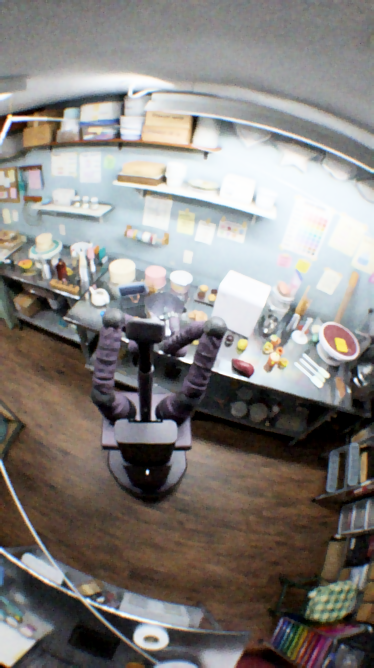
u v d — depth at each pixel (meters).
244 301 1.629
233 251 1.935
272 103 0.845
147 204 1.838
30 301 2.380
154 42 0.233
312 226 1.587
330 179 1.306
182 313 1.908
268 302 1.923
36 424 1.989
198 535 1.582
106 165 1.654
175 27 0.162
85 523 1.494
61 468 1.778
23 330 2.678
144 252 2.171
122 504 1.684
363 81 0.184
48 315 2.511
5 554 0.614
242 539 1.575
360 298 1.828
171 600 1.106
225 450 2.151
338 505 1.783
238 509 1.773
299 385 1.613
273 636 0.704
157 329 0.660
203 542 1.540
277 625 0.866
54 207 1.834
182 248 2.045
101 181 1.768
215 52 0.279
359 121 0.495
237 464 2.068
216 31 0.169
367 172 1.155
